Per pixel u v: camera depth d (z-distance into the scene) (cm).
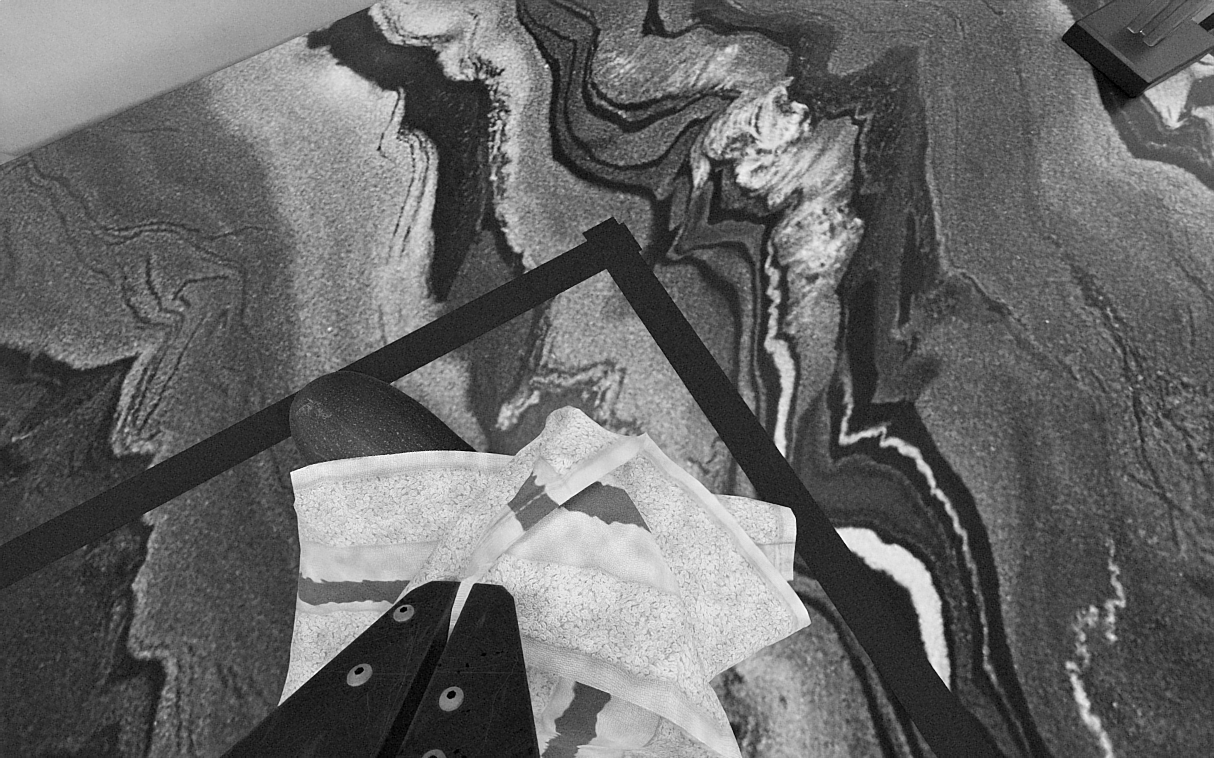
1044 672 19.3
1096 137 26.5
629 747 16.2
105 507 22.2
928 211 25.5
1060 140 26.5
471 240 25.7
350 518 16.9
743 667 19.7
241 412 23.3
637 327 24.0
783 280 24.6
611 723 15.3
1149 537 20.6
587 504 16.9
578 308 24.4
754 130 27.3
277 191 27.0
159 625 20.7
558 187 26.5
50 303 25.3
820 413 22.6
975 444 22.0
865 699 19.2
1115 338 23.2
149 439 23.1
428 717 10.6
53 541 21.8
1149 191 25.5
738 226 25.5
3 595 21.2
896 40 28.9
